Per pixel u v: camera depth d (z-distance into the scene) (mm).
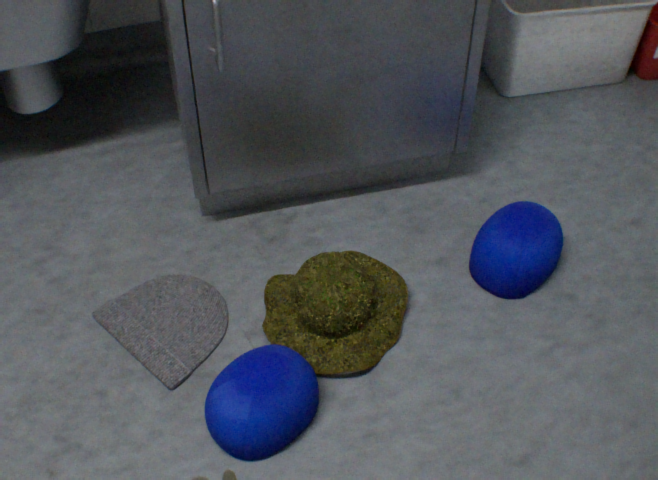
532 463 1259
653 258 1528
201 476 1248
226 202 1584
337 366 1378
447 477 1246
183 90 1296
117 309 1438
